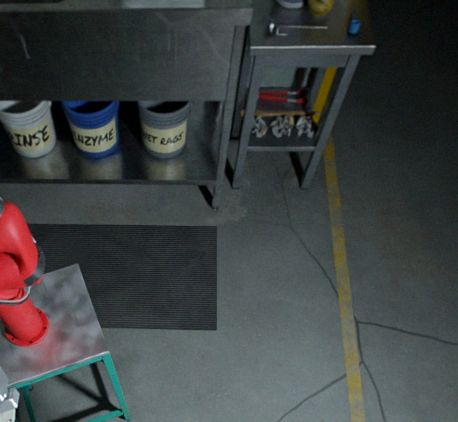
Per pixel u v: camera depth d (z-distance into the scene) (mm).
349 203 2180
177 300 2028
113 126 1966
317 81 2042
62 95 1636
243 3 1343
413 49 2524
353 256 2077
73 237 2169
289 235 2130
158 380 1906
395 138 2308
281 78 2122
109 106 1857
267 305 2008
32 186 2294
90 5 1368
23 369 1164
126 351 1958
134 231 2167
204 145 2079
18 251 861
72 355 1172
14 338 1185
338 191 2207
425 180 2209
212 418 1840
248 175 2263
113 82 1580
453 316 1953
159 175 2029
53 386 1915
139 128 2131
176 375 1910
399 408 1823
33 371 1161
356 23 1556
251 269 2075
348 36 1566
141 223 2188
